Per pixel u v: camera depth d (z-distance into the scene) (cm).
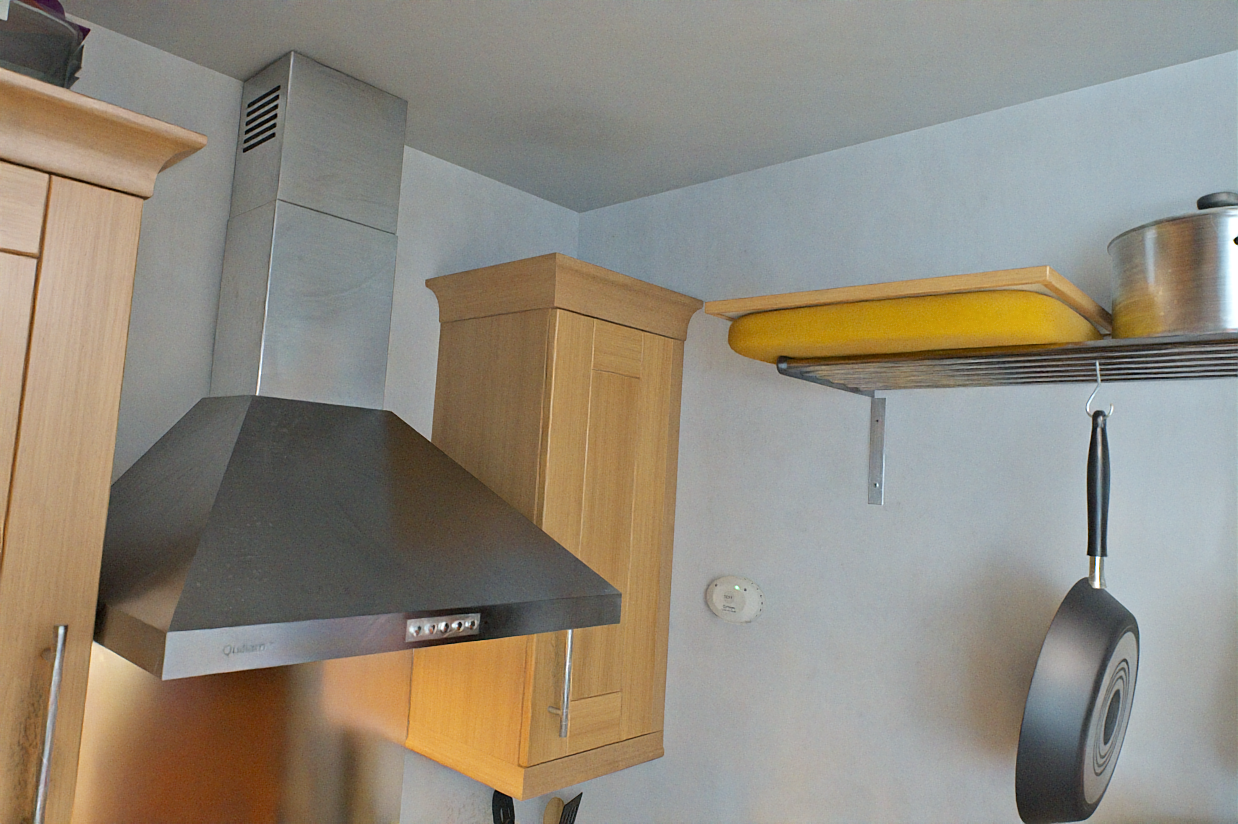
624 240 172.1
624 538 144.2
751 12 101.7
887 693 124.5
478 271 141.5
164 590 80.0
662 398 152.3
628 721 144.1
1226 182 102.6
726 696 143.5
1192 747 98.9
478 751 134.6
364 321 124.8
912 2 97.6
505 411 139.2
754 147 141.7
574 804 156.8
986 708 114.9
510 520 118.0
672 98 125.5
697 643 148.8
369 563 94.8
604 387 141.1
